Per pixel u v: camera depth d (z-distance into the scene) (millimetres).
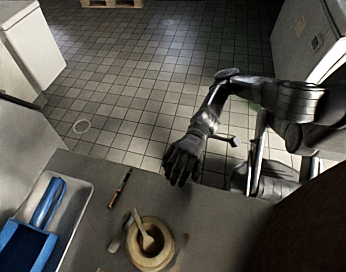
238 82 738
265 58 2312
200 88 2122
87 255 542
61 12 3868
